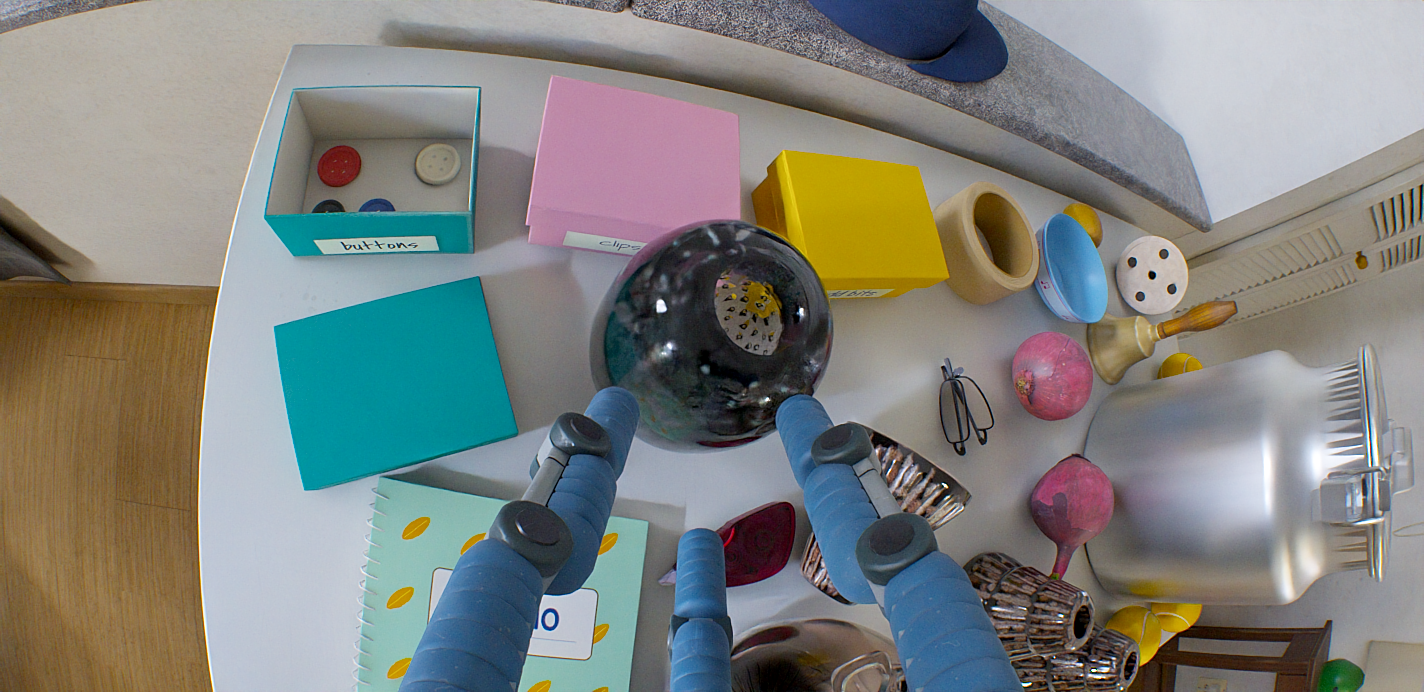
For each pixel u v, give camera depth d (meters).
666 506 0.311
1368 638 0.643
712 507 0.320
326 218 0.233
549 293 0.315
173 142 0.381
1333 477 0.217
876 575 0.090
